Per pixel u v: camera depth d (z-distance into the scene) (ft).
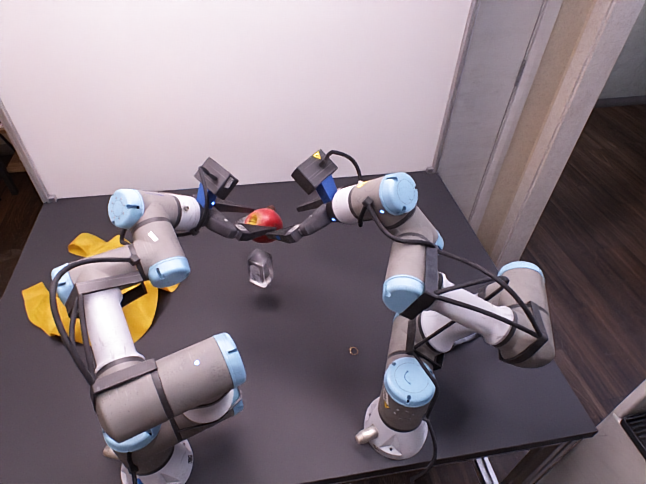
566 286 7.401
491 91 5.266
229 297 3.812
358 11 3.927
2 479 2.726
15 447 2.865
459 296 2.111
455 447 2.949
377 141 4.900
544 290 2.364
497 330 2.130
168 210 2.386
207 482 2.749
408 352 2.691
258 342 3.493
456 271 4.115
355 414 3.093
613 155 10.448
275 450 2.900
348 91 4.433
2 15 3.492
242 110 4.380
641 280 7.552
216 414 2.367
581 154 10.437
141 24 3.704
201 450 2.886
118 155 4.485
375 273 4.066
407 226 2.253
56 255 4.109
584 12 4.810
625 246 8.161
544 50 4.983
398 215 2.226
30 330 3.511
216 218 2.674
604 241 8.243
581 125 5.482
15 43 3.641
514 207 6.480
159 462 2.496
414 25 4.095
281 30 3.926
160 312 3.675
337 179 5.114
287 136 4.665
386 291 2.061
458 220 4.647
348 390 3.222
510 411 3.143
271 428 3.004
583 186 9.499
